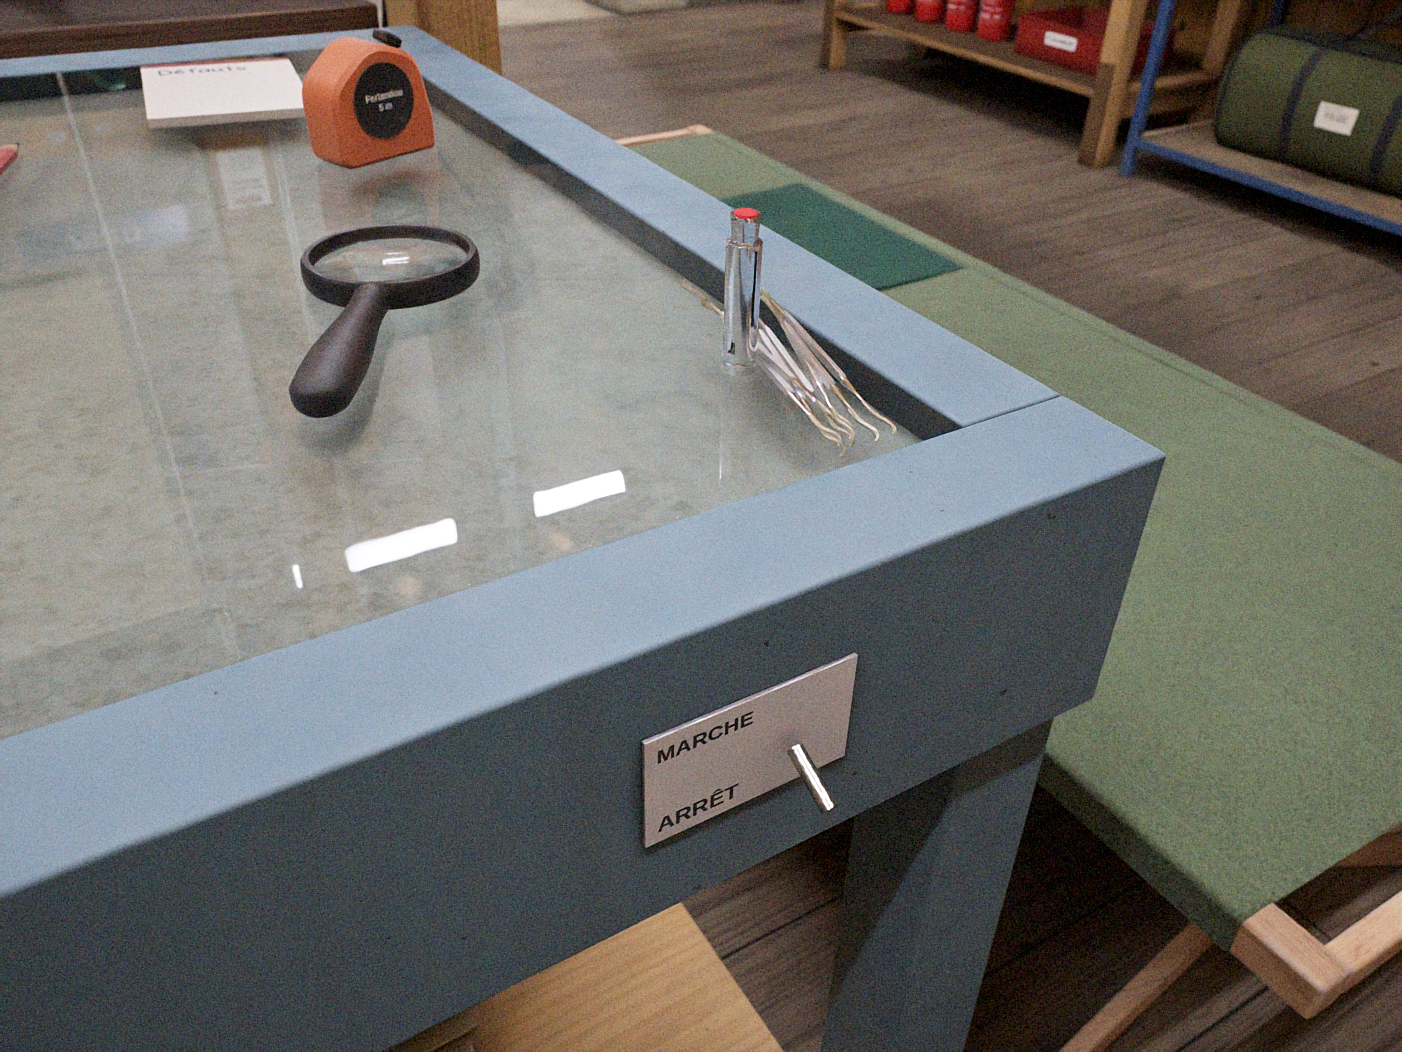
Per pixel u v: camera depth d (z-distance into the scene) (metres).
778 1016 1.170
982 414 0.459
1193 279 2.807
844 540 0.385
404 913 0.340
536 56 4.551
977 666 0.443
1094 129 3.474
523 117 0.794
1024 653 0.458
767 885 1.302
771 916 1.268
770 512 0.398
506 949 0.376
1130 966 1.228
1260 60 3.116
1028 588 0.434
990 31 3.928
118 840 0.276
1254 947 0.786
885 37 4.981
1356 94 2.925
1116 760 0.907
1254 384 2.353
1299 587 1.108
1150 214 3.187
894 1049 0.628
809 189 2.024
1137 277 2.811
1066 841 1.365
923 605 0.402
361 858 0.319
